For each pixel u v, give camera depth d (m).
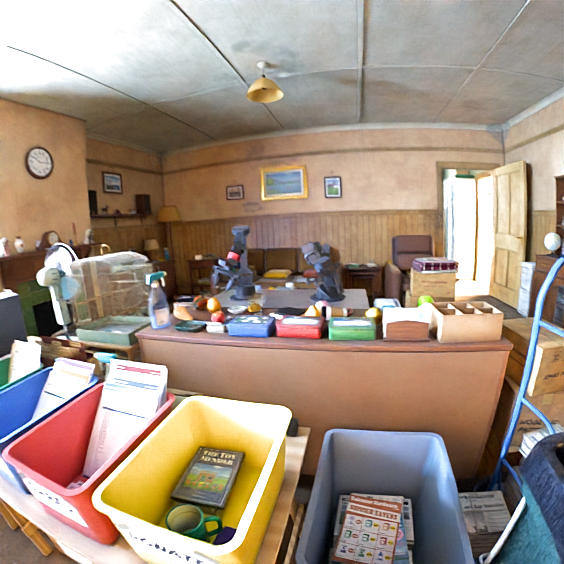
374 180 4.347
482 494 0.841
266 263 4.813
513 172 3.252
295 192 4.662
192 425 0.752
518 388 0.935
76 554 0.722
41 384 0.870
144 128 3.666
